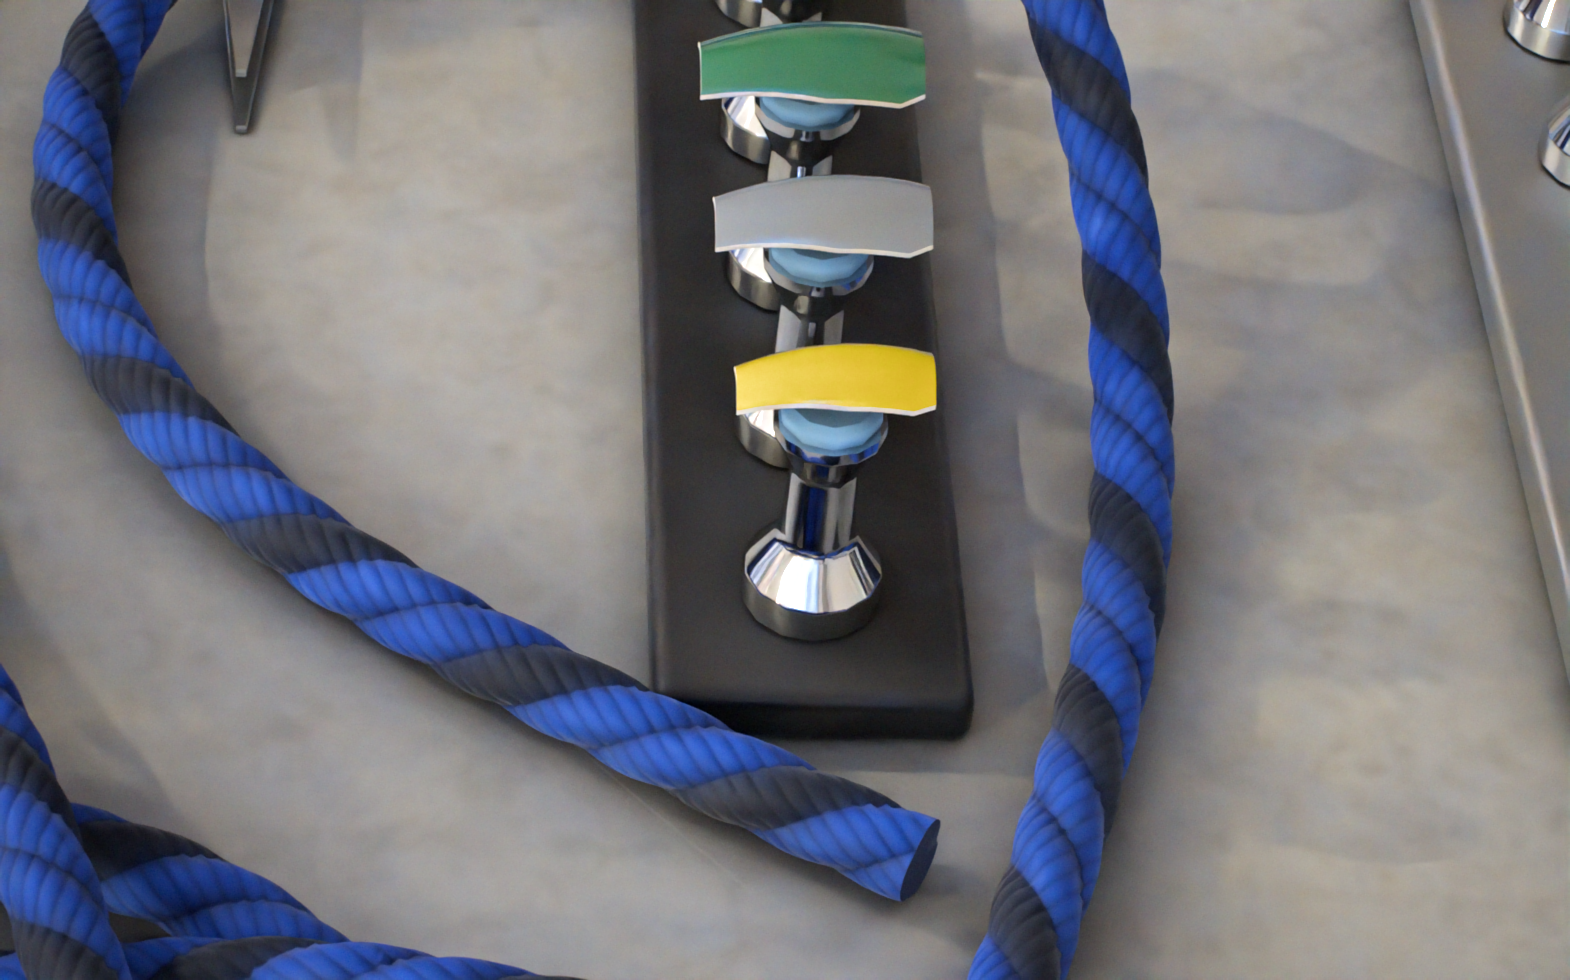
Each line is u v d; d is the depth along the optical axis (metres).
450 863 0.443
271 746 0.453
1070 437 0.497
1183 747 0.464
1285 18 0.557
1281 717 0.468
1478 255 0.519
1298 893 0.450
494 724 0.458
